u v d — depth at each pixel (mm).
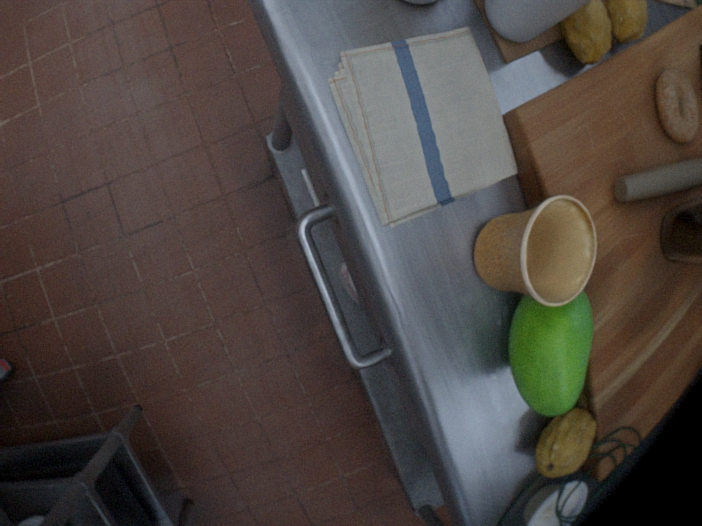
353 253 391
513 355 301
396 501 1070
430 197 365
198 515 1047
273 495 1076
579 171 340
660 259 321
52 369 1144
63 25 1387
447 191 366
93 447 887
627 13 371
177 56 1372
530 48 405
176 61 1370
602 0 428
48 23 1388
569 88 357
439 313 351
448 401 332
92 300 1202
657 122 355
